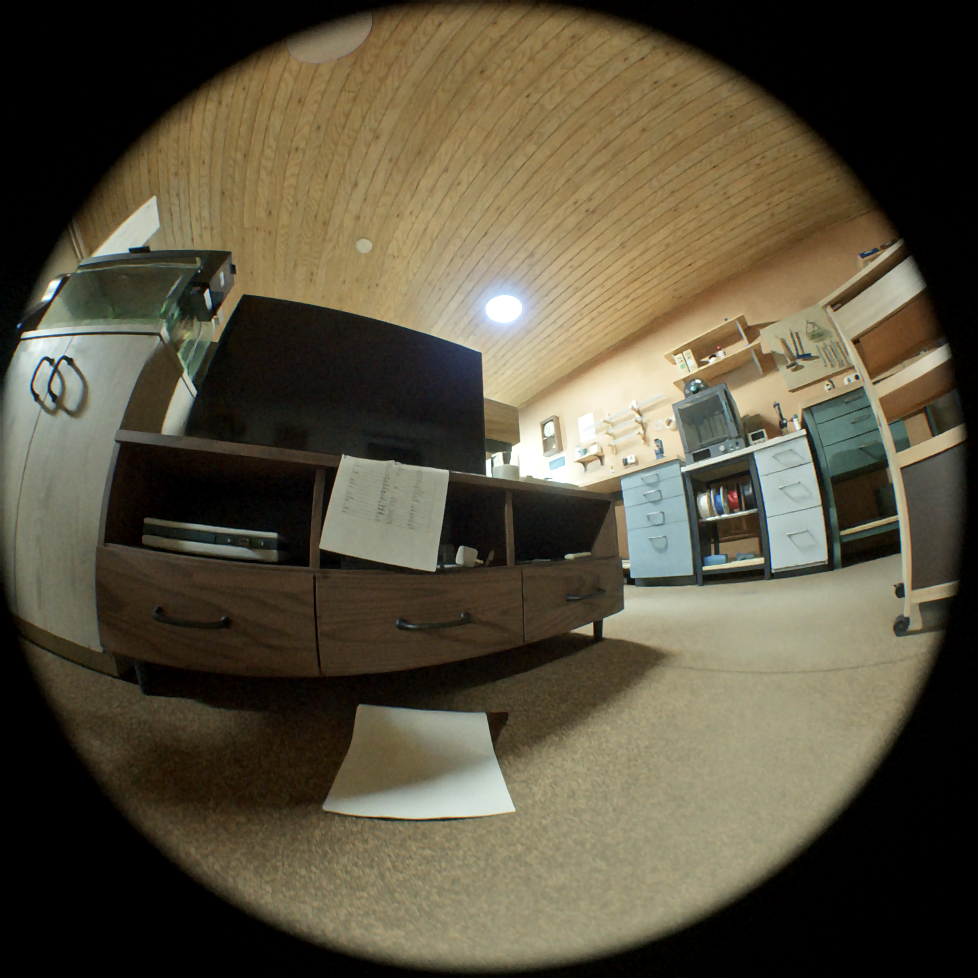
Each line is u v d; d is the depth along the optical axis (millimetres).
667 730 277
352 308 2125
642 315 2221
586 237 1515
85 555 178
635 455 2465
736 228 1041
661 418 2242
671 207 1101
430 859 112
